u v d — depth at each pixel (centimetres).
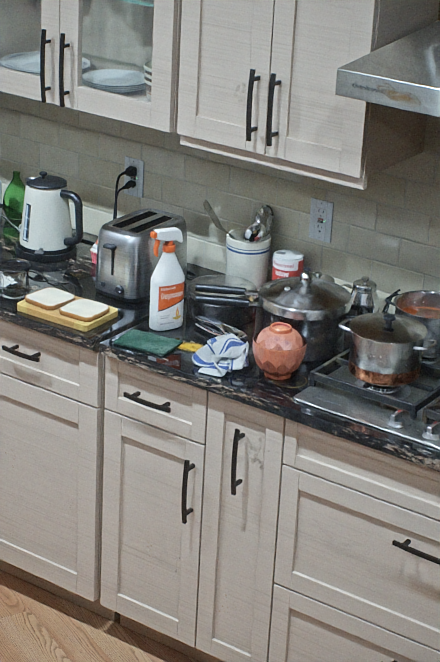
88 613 446.8
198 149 438.9
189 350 395.2
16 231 471.4
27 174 480.7
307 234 425.8
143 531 413.1
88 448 414.5
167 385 391.0
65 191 443.6
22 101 472.7
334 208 418.1
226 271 430.5
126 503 413.6
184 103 396.2
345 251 420.2
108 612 443.6
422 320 381.7
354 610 377.4
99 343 397.0
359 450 361.8
